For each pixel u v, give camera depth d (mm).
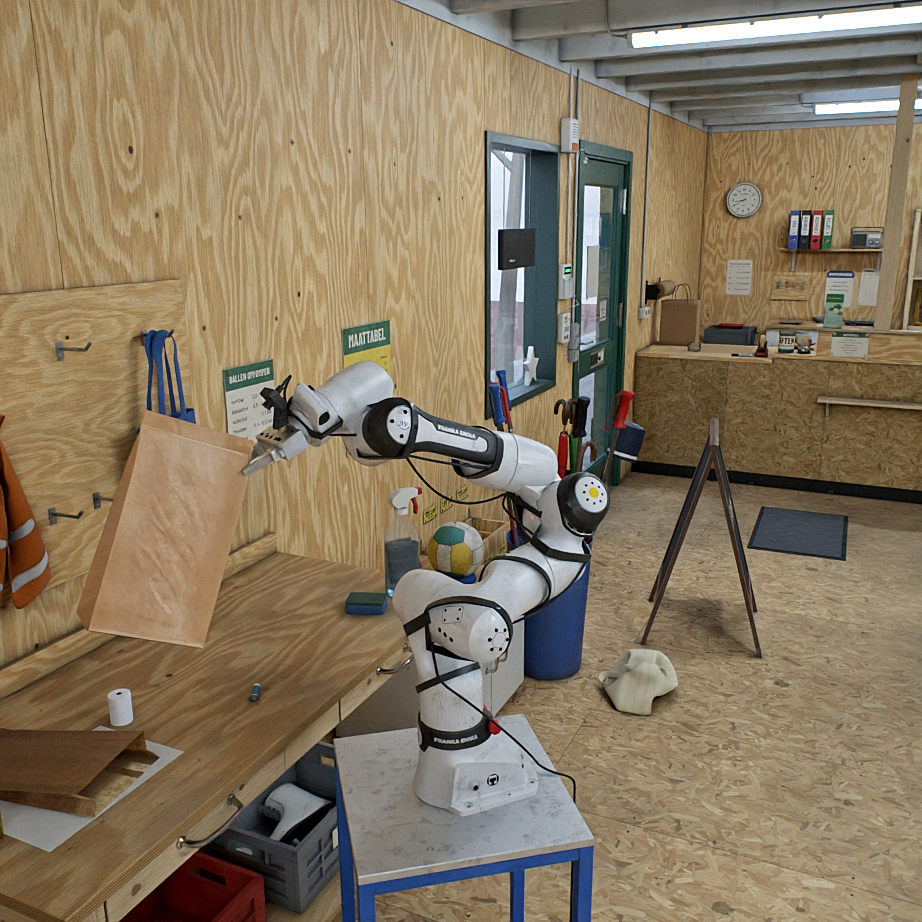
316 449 2793
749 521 5356
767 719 3245
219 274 2309
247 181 2370
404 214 3133
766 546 4928
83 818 1457
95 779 1558
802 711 3296
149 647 2041
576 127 4456
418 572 1582
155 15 2028
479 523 3894
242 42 2296
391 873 1406
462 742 1536
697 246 7715
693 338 6424
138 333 2066
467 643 1430
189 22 2124
